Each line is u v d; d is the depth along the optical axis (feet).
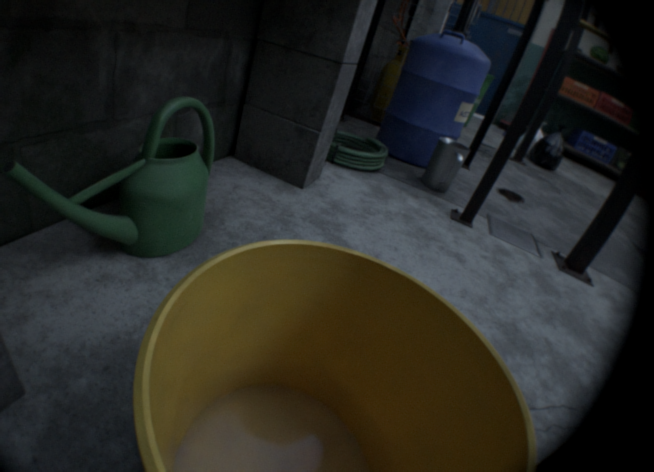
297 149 3.411
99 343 1.564
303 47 3.013
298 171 3.495
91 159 2.264
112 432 1.238
